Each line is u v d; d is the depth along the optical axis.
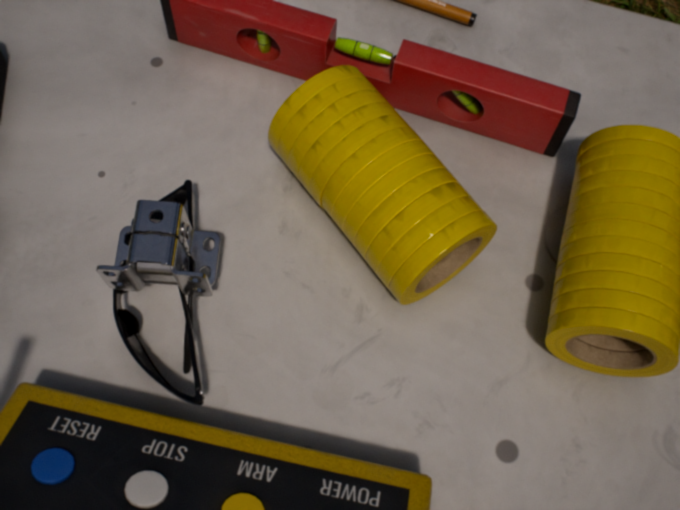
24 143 0.562
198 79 0.589
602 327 0.441
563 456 0.482
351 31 0.611
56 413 0.435
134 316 0.492
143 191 0.549
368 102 0.495
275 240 0.536
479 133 0.574
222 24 0.564
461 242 0.463
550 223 0.548
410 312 0.518
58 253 0.528
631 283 0.447
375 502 0.417
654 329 0.437
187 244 0.479
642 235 0.460
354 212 0.481
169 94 0.583
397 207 0.466
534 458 0.481
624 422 0.492
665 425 0.491
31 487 0.397
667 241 0.463
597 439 0.487
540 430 0.488
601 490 0.474
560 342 0.476
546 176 0.563
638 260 0.453
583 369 0.505
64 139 0.564
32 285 0.518
